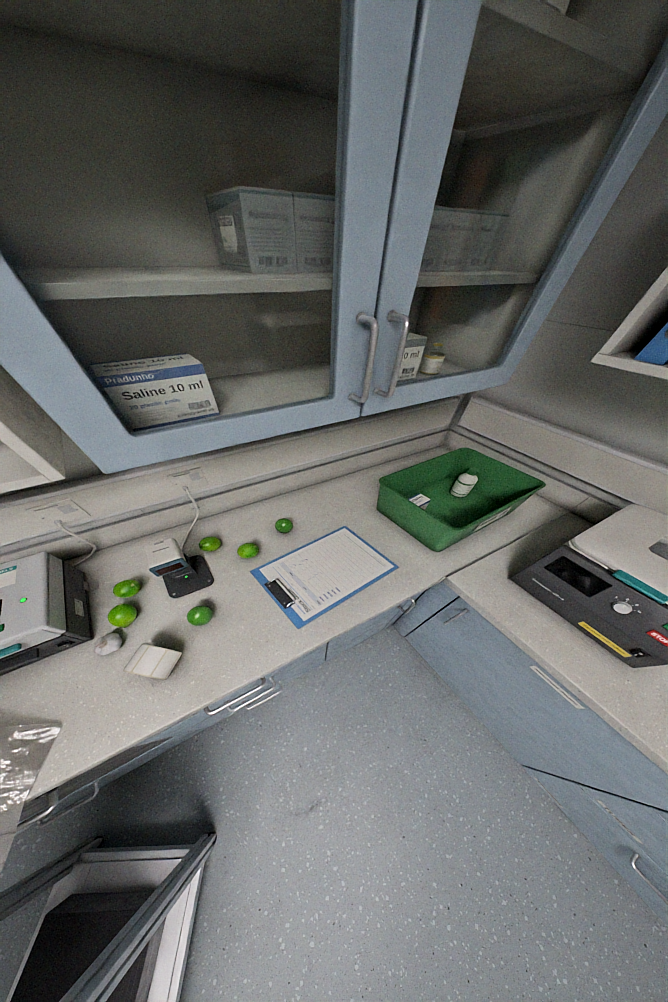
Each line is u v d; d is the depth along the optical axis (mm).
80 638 620
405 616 1224
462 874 907
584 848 952
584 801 816
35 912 841
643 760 579
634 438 781
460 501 1029
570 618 684
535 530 933
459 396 1111
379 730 1174
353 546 864
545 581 690
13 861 910
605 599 617
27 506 620
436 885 891
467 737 1163
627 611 583
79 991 438
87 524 766
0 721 537
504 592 761
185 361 414
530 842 959
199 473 760
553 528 941
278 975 776
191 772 1070
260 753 1114
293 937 819
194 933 821
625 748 602
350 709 1226
